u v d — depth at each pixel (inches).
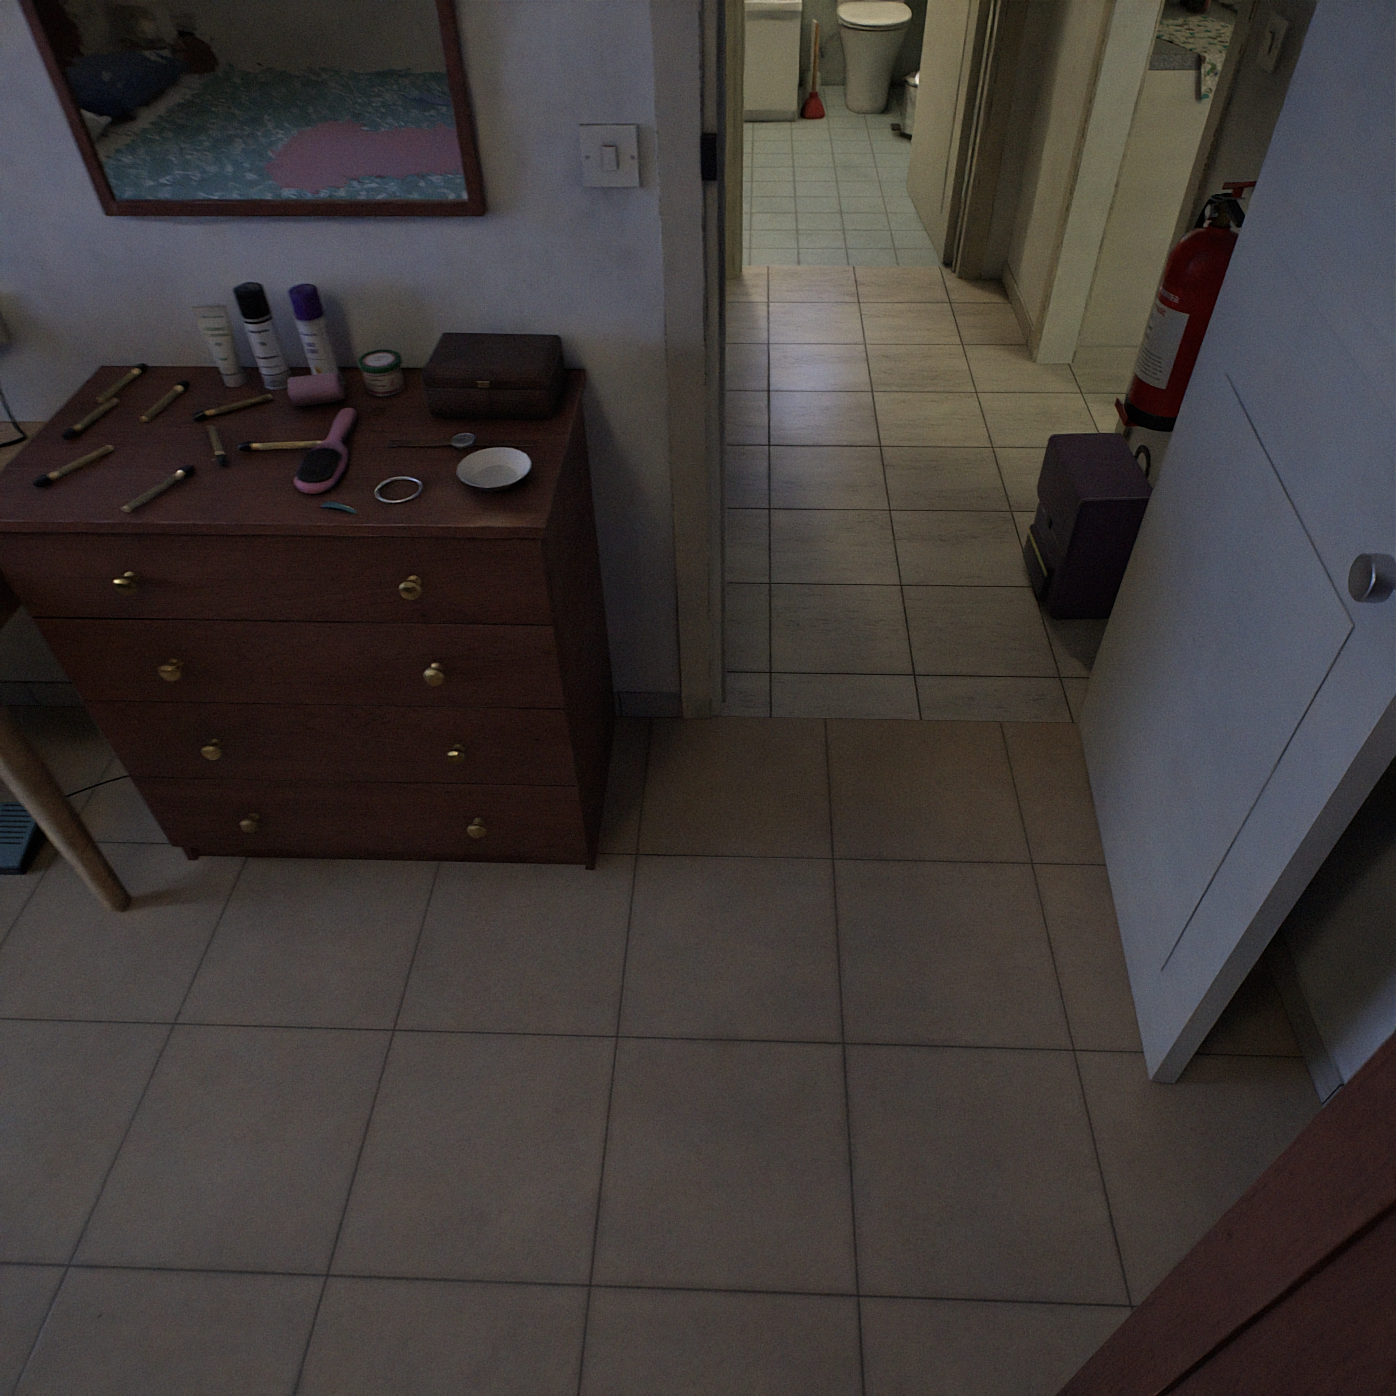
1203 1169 65.54
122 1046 72.40
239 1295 61.15
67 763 91.42
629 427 74.10
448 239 65.25
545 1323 59.90
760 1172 65.76
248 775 74.67
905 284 160.05
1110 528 95.20
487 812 76.62
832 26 228.63
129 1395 57.65
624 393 72.24
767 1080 70.05
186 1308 60.70
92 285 68.23
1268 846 54.46
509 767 72.96
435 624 63.83
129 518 58.82
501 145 61.27
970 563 110.10
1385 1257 24.31
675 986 75.14
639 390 72.04
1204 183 89.44
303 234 65.37
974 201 153.19
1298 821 51.43
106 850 84.56
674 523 79.21
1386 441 45.80
